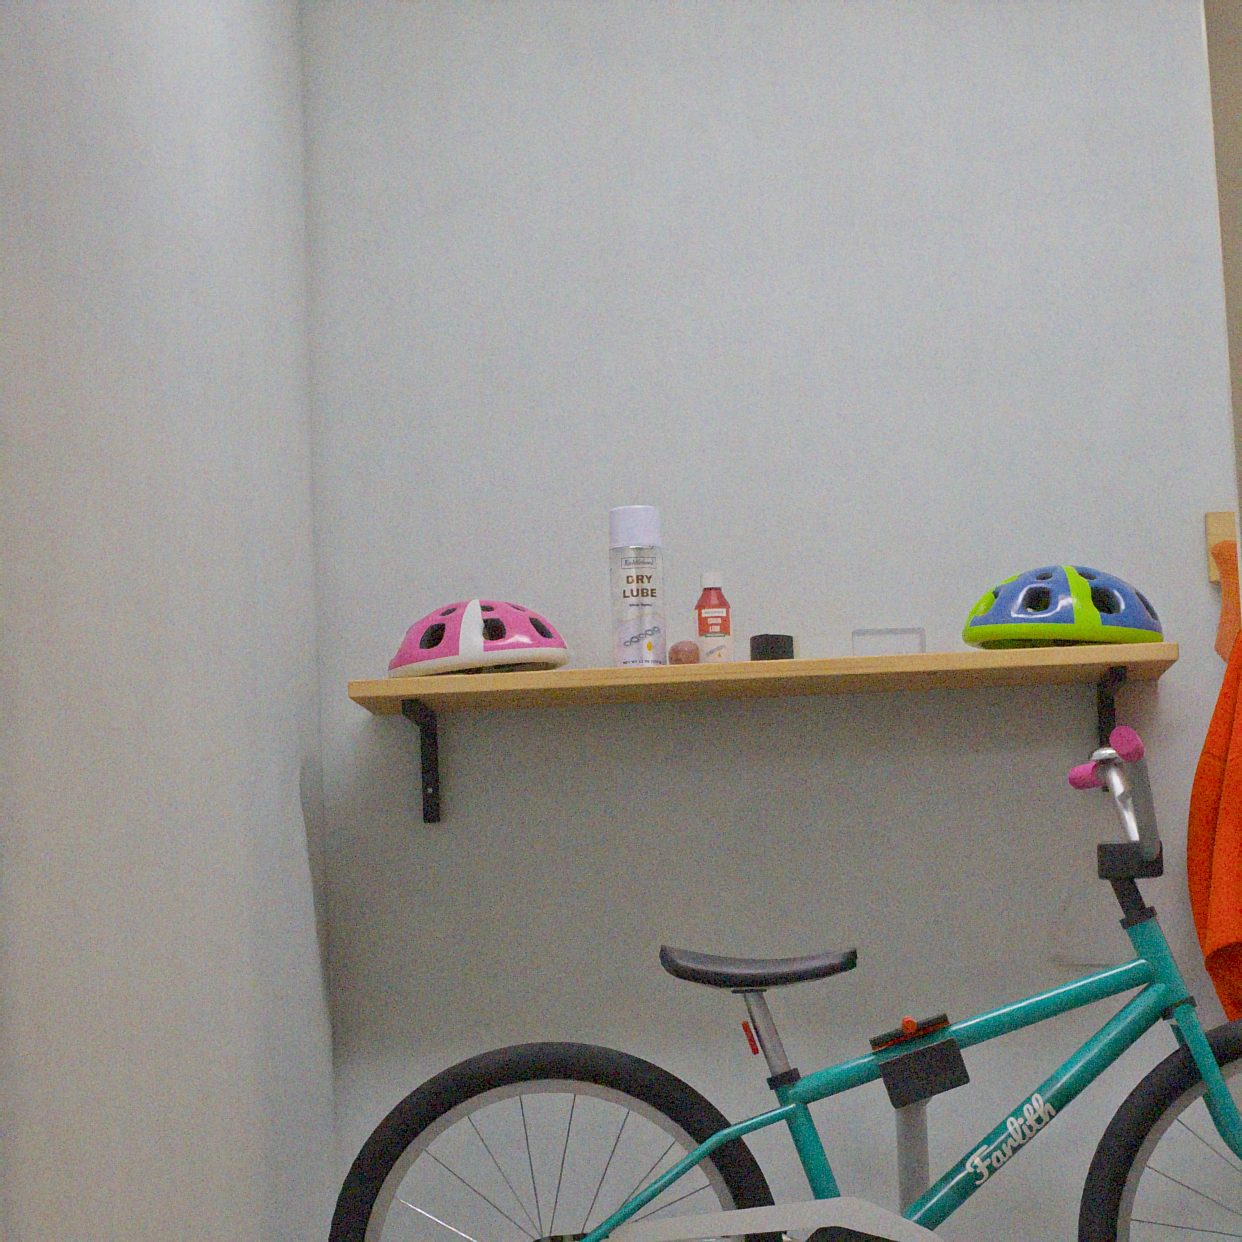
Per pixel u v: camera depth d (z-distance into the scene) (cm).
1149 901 401.4
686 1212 401.6
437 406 410.1
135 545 297.3
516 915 405.2
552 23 412.8
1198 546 404.1
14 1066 243.2
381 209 412.2
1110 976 349.9
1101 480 405.2
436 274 411.3
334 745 407.8
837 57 410.7
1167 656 379.4
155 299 311.1
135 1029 287.8
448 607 392.2
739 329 408.8
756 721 405.3
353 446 410.3
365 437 410.3
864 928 402.9
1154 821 343.8
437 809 404.0
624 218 410.6
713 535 407.2
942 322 407.6
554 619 407.5
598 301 410.0
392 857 406.5
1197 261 406.5
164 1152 297.7
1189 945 400.7
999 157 408.7
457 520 409.0
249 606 358.2
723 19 411.7
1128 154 407.9
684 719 405.8
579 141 411.6
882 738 404.4
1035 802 402.9
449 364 410.4
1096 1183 347.8
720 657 394.9
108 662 283.5
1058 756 403.2
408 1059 404.6
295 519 394.0
